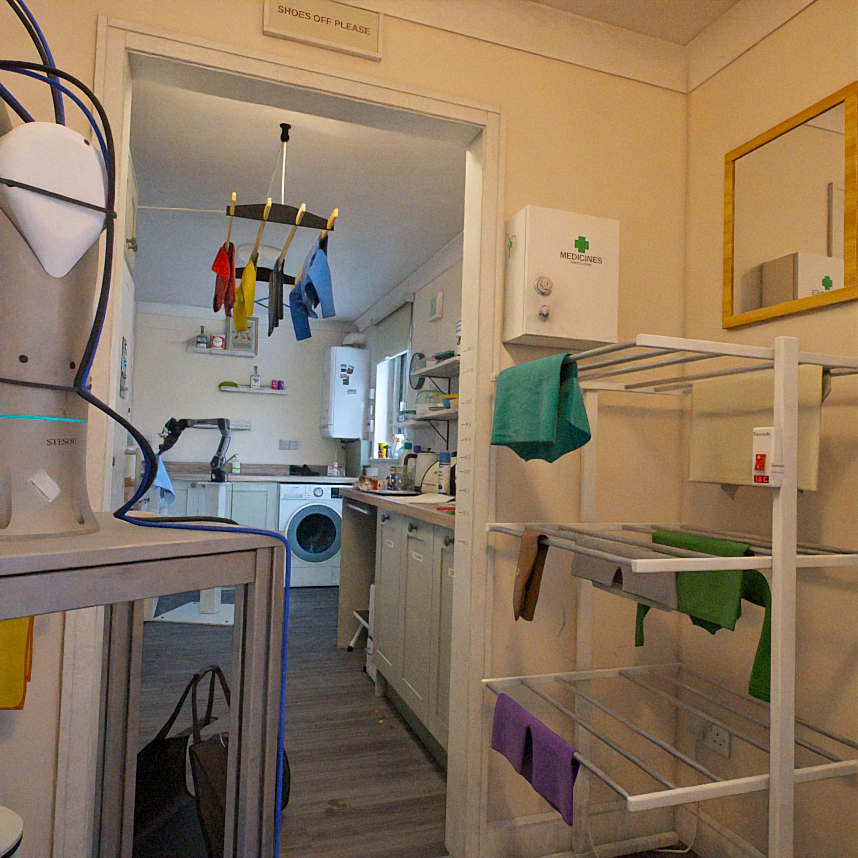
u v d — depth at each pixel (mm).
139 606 954
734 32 1845
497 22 1822
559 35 1880
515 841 1784
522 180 1861
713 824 1818
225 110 2411
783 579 1198
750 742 1383
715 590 1477
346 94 1686
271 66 1624
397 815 2014
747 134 1825
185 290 5134
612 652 1918
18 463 656
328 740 2529
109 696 930
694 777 1907
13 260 658
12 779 1412
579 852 1779
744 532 1773
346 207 3313
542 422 1401
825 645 1533
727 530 1830
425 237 3724
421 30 1771
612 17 1842
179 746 2032
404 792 2154
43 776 1432
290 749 2441
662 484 1992
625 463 1950
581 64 1927
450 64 1797
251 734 737
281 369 5978
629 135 1986
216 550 701
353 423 5697
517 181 1856
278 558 766
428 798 2121
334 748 2461
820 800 1528
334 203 3266
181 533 730
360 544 3796
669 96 2039
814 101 1626
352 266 4339
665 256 2018
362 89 1700
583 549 1291
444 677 2185
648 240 1999
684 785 1944
